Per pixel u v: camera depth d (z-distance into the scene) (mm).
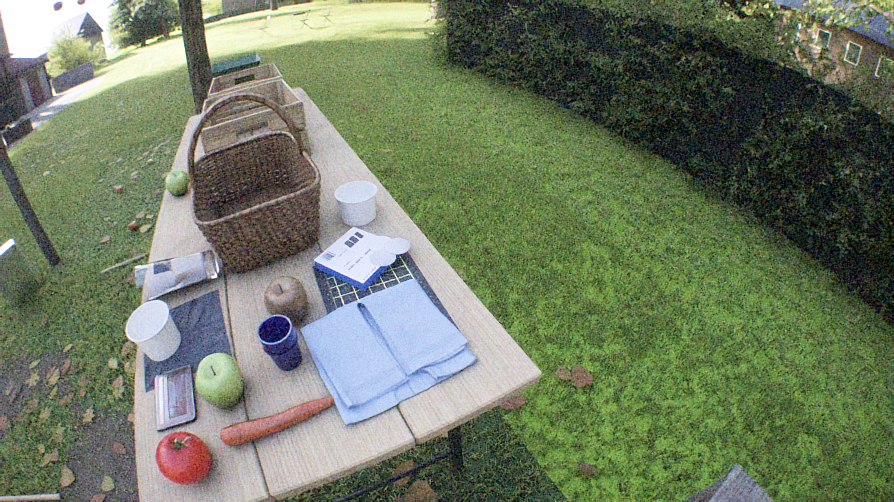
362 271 628
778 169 2036
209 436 389
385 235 742
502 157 2740
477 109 3577
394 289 599
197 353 490
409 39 7853
